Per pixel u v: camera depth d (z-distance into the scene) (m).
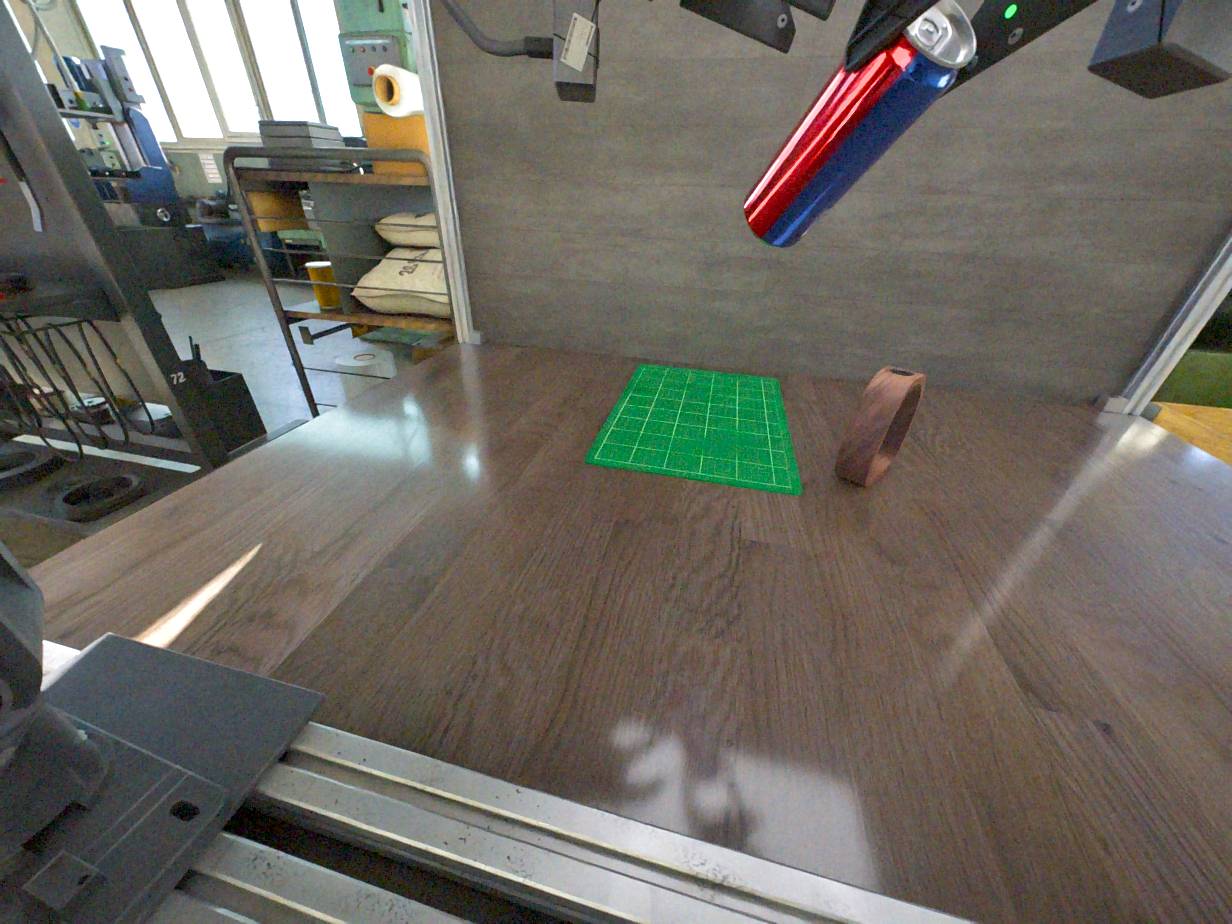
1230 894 0.256
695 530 0.518
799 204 0.318
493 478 0.598
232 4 4.696
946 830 0.278
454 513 0.531
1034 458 0.690
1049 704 0.350
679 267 0.930
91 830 0.220
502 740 0.315
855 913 0.214
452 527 0.509
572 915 0.229
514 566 0.460
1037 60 0.669
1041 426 0.791
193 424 1.518
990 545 0.511
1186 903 0.252
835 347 0.938
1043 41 0.658
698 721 0.331
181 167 5.693
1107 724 0.338
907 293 0.859
